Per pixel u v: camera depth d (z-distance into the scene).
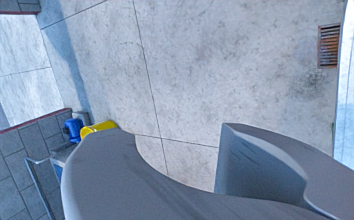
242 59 1.186
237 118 1.323
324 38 1.011
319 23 0.934
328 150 1.086
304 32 0.978
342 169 0.064
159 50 1.492
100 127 1.968
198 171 1.670
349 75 0.261
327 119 1.042
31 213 2.190
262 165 0.088
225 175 0.116
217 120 1.411
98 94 2.102
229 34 1.181
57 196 2.413
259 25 1.080
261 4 1.042
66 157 2.118
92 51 1.926
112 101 2.011
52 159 2.161
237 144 0.102
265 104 1.197
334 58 0.951
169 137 1.730
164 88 1.583
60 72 2.379
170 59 1.463
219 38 1.220
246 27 1.119
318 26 0.940
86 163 0.066
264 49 1.105
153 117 1.760
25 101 3.312
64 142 2.463
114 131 0.103
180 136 1.655
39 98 2.952
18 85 3.266
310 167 0.065
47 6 2.103
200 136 1.540
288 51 1.044
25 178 2.136
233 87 1.270
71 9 1.899
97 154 0.072
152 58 1.553
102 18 1.711
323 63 0.977
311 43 0.977
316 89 1.028
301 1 0.945
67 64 2.240
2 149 1.968
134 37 1.585
